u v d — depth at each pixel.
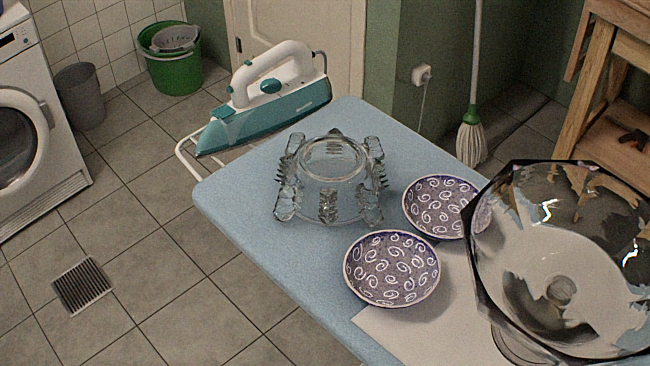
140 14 2.386
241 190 0.851
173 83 2.389
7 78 1.509
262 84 0.951
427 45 1.744
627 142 1.874
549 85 2.411
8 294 1.710
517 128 2.289
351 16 1.682
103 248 1.861
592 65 1.603
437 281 0.689
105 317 1.667
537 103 2.414
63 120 1.783
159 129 2.298
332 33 1.825
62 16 2.077
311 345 1.614
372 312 0.701
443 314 0.697
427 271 0.725
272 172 0.877
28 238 1.888
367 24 1.666
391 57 1.674
